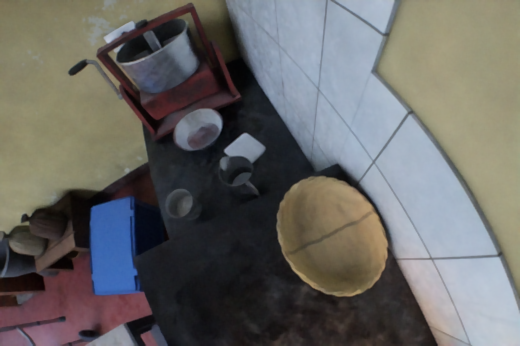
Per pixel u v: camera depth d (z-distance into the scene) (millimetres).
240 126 812
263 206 492
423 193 268
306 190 461
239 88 868
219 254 464
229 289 444
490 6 77
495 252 180
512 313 170
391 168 314
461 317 281
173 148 793
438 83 167
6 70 305
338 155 488
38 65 389
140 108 685
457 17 105
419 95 199
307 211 483
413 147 244
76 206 1125
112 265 959
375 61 219
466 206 202
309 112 513
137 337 526
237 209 490
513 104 110
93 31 441
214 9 637
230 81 752
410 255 381
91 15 384
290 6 288
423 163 241
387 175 335
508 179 145
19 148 577
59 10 293
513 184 142
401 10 145
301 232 471
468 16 97
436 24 126
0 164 538
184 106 731
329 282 420
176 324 421
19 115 470
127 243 992
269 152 780
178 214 677
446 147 204
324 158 593
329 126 449
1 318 1032
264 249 467
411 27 150
